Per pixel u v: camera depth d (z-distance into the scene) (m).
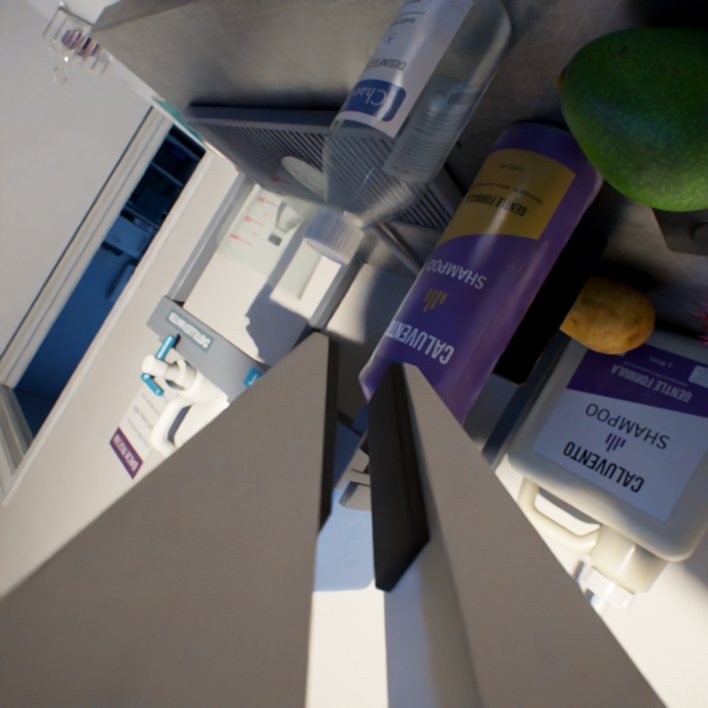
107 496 1.318
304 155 0.553
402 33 0.245
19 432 1.964
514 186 0.311
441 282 0.315
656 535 0.444
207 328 0.680
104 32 0.588
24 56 1.930
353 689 0.742
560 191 0.309
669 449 0.460
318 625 0.814
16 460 1.785
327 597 0.823
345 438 0.471
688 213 0.303
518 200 0.308
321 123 0.454
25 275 2.180
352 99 0.250
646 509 0.454
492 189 0.318
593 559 0.502
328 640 0.794
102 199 2.305
